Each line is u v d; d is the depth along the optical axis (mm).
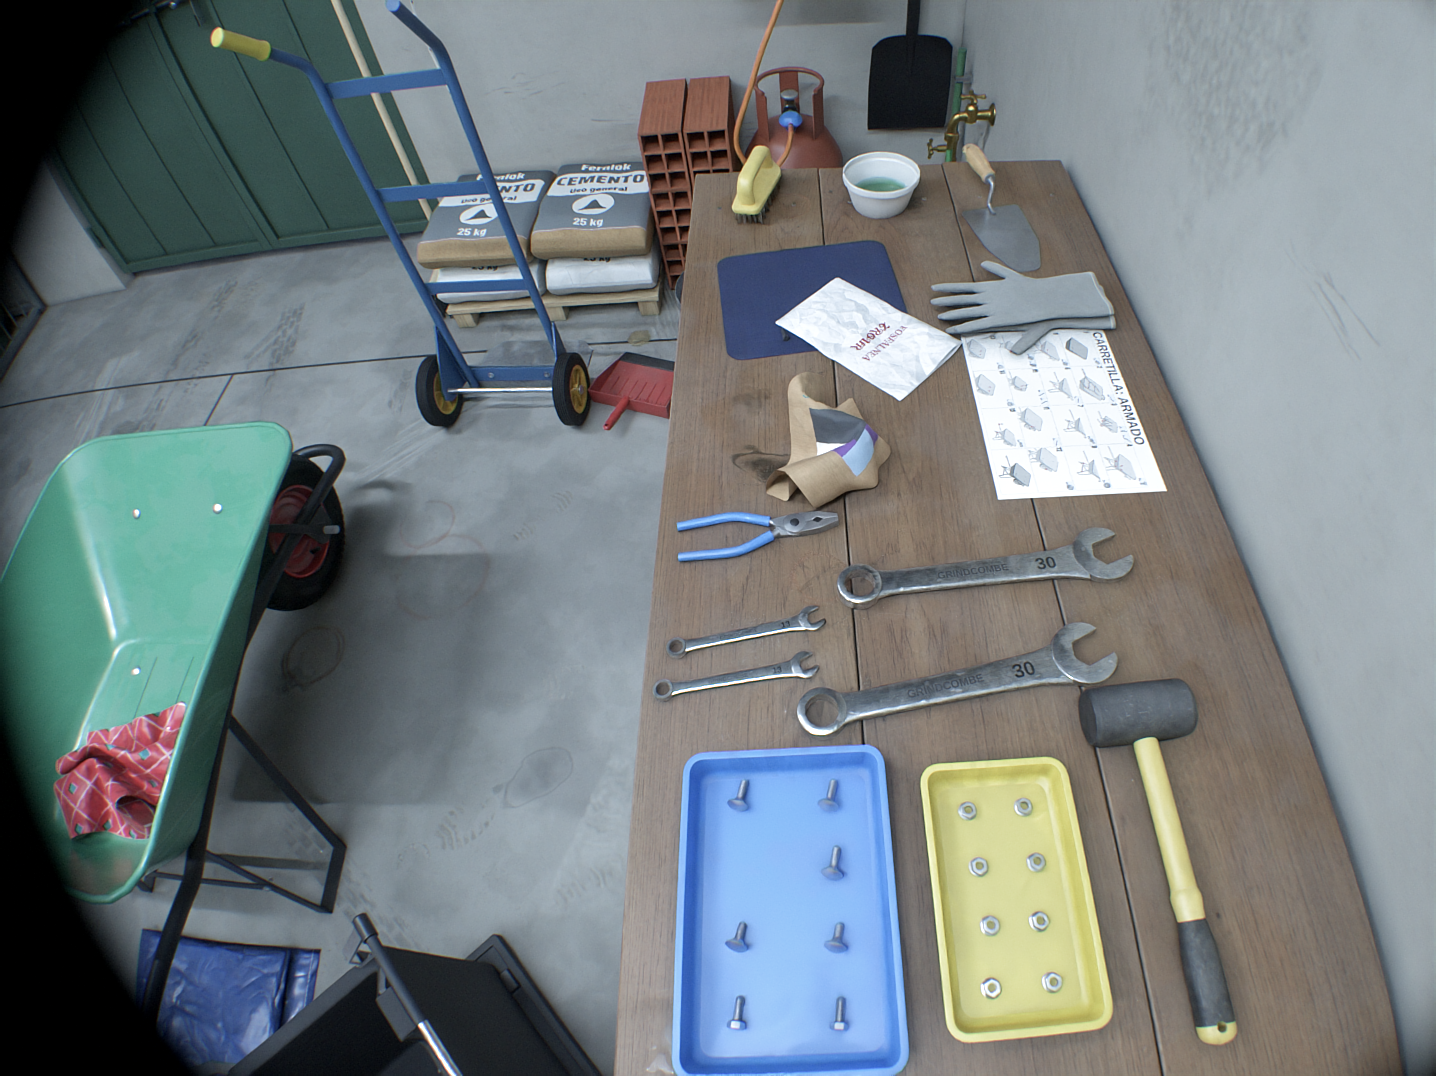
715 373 1029
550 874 1376
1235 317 838
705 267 1170
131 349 2361
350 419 2101
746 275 1152
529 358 2215
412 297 2426
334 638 1682
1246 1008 569
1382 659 619
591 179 2239
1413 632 580
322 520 1632
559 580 1763
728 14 2025
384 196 1617
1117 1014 575
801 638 789
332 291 2473
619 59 2111
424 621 1705
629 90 2190
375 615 1717
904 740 722
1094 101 1194
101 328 2453
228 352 2312
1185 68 889
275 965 1237
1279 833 653
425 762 1507
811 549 855
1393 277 580
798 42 2101
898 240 1198
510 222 1670
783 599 817
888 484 907
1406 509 585
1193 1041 558
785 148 1967
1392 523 603
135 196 2325
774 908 633
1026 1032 548
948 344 1031
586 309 2348
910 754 714
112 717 1195
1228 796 677
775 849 663
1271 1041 552
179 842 989
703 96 2063
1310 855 639
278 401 2160
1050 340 1049
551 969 1277
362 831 1421
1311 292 695
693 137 2034
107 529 1296
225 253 2558
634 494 1908
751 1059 563
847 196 1277
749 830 673
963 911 627
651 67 2137
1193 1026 565
